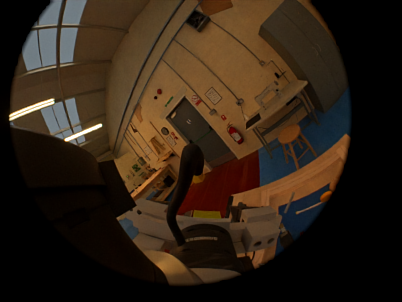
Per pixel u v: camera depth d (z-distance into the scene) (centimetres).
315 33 51.4
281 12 71.6
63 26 115.1
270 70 143.2
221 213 118.4
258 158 169.0
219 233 5.3
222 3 138.1
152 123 346.1
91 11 144.5
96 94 461.2
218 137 249.3
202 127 264.9
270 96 156.4
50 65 178.9
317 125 84.3
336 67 44.0
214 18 160.3
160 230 7.0
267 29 96.1
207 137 265.6
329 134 55.7
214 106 222.8
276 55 128.1
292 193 23.4
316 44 56.6
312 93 91.5
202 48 196.2
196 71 219.6
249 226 5.5
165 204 12.0
